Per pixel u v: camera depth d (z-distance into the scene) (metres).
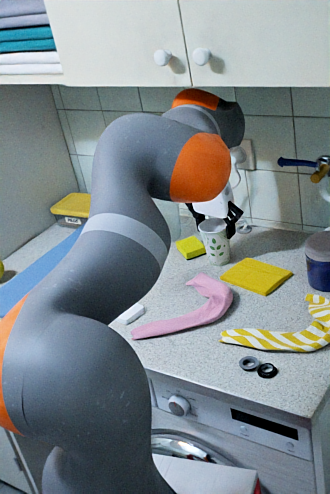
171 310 1.502
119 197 0.944
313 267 1.431
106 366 0.777
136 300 0.939
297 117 1.538
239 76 1.223
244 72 1.212
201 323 1.412
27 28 1.535
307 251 1.432
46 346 0.783
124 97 1.805
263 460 1.355
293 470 1.315
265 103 1.565
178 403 1.376
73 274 0.879
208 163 1.012
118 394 0.777
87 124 1.942
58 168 2.021
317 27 1.090
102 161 1.002
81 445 0.788
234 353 1.327
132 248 0.898
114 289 0.899
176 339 1.403
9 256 1.894
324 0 1.060
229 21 1.174
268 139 1.615
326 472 1.265
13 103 1.831
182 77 1.296
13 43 1.566
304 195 1.643
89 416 0.765
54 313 0.844
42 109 1.927
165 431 1.528
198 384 1.269
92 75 1.427
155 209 0.959
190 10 1.207
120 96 1.811
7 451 2.080
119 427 0.786
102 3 1.310
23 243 1.946
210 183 1.025
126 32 1.315
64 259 0.907
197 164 1.007
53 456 0.932
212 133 1.099
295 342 1.313
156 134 1.013
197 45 1.238
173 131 1.018
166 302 1.534
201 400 1.358
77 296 0.877
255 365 1.267
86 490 0.842
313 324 1.311
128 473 0.845
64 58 1.447
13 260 1.867
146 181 1.016
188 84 1.297
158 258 0.930
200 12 1.197
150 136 1.012
